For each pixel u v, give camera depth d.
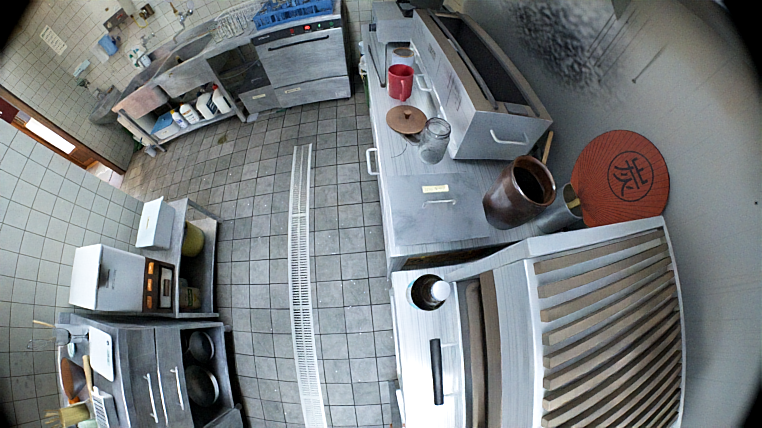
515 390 0.178
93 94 0.960
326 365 1.137
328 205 1.419
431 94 0.632
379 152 0.592
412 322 0.467
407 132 0.598
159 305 0.824
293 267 1.325
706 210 0.115
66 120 0.729
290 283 1.280
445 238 0.466
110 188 0.691
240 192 1.470
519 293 0.193
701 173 0.116
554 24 0.333
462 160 0.583
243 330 1.189
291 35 1.005
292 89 1.447
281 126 1.643
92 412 0.252
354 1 1.180
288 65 1.227
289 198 1.441
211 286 1.196
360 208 1.409
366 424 1.019
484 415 0.336
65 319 0.350
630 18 0.138
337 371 1.127
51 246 0.337
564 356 0.144
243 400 1.043
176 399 0.551
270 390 1.077
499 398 0.209
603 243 0.186
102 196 0.638
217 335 1.041
